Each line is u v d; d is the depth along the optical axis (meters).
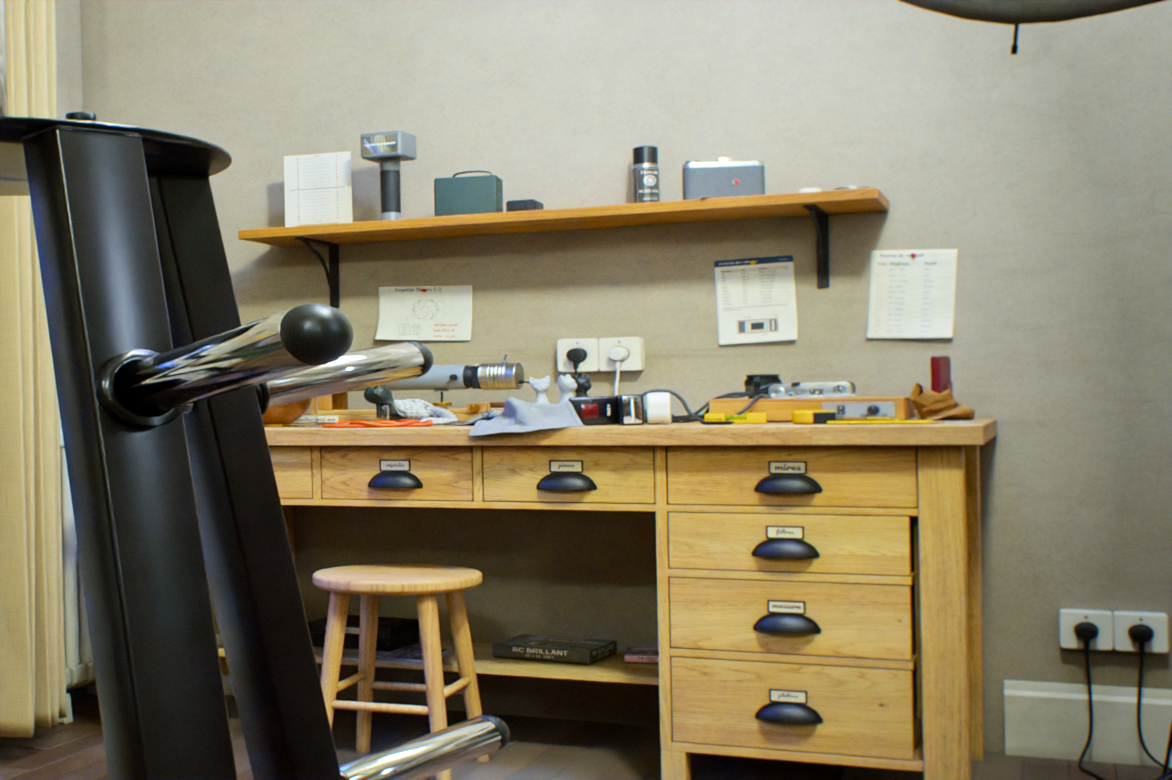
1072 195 2.829
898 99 2.951
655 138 3.148
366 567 2.921
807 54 3.020
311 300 3.481
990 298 2.890
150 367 1.107
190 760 1.118
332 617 2.771
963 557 2.397
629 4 3.166
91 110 3.719
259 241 3.364
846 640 2.478
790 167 3.038
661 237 3.147
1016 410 2.874
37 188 1.208
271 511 1.507
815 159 3.017
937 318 2.928
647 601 3.172
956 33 2.906
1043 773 2.733
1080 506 2.832
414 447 2.786
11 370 2.906
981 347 2.898
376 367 1.598
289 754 1.518
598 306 3.204
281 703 1.512
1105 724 2.807
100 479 1.138
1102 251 2.810
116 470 1.141
